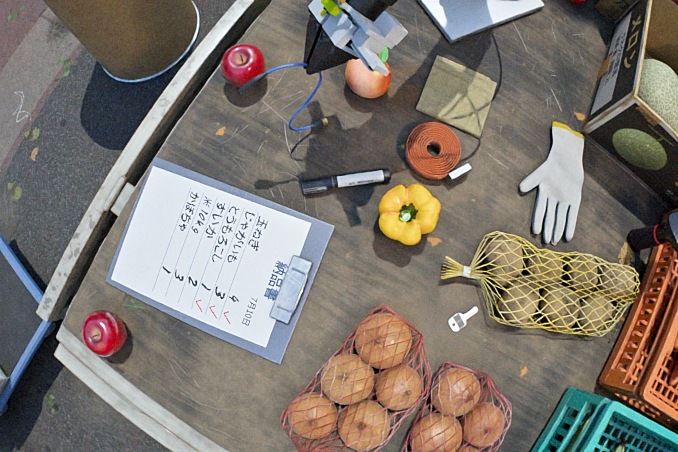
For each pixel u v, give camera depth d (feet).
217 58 2.669
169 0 3.875
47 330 3.682
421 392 2.113
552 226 2.187
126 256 2.217
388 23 1.398
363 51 1.403
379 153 2.310
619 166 2.295
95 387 2.210
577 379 2.100
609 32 2.456
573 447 1.750
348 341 2.160
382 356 1.880
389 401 1.866
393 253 2.227
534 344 2.140
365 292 2.198
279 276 2.197
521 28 2.442
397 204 2.036
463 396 1.873
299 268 2.180
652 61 1.759
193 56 2.524
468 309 2.178
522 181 2.259
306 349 2.155
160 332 2.170
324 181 2.224
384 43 1.418
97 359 2.168
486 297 2.104
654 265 2.100
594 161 2.300
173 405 2.107
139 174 2.680
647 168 2.092
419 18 2.446
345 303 2.190
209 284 2.192
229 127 2.341
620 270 2.055
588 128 2.213
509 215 2.252
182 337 2.166
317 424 1.907
